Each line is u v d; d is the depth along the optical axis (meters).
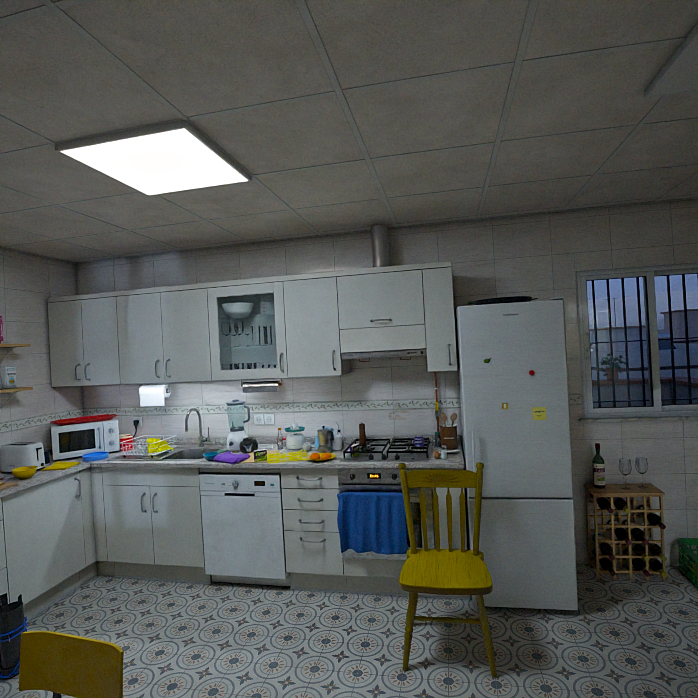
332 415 3.528
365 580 2.961
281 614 2.771
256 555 3.037
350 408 3.499
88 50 1.262
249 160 2.081
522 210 3.126
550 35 1.309
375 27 1.245
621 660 2.187
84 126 1.679
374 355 3.119
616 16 1.235
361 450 3.148
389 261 3.431
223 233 3.316
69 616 2.833
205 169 2.086
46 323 3.662
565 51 1.387
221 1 1.117
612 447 3.125
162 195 2.462
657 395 3.082
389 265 3.276
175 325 3.431
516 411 2.622
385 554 2.845
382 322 3.112
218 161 2.008
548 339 2.585
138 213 2.742
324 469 2.945
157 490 3.194
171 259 3.802
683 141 2.086
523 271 3.237
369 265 3.462
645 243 3.073
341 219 3.126
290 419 3.597
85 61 1.309
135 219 2.856
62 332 3.640
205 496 3.110
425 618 2.226
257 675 2.240
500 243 3.268
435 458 2.886
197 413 3.620
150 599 3.008
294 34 1.255
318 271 3.543
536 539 2.603
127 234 3.186
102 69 1.352
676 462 3.042
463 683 2.112
